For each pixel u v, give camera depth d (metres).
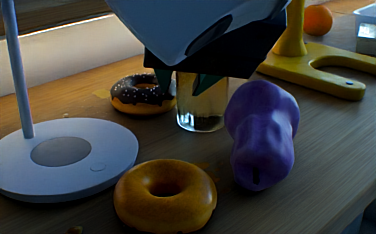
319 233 0.438
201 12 0.237
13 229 0.445
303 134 0.620
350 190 0.499
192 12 0.237
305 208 0.472
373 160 0.555
